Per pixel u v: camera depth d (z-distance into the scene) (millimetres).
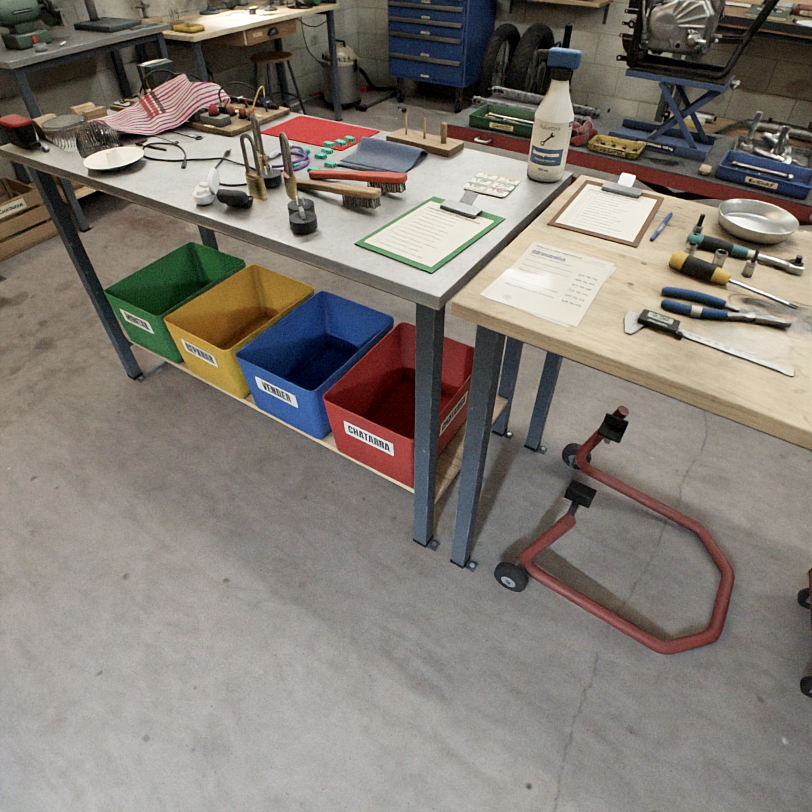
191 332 1695
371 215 1027
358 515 1552
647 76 1981
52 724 1152
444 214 1021
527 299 820
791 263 872
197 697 1201
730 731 1138
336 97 3946
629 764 1100
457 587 1393
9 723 1150
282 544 1485
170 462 1693
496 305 810
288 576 1417
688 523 1487
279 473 1662
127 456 1711
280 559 1452
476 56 3961
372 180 1081
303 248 937
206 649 1279
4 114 2700
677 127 2350
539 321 781
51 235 2778
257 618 1335
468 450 1094
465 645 1286
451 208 1022
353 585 1399
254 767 1102
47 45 2414
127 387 1944
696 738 1131
